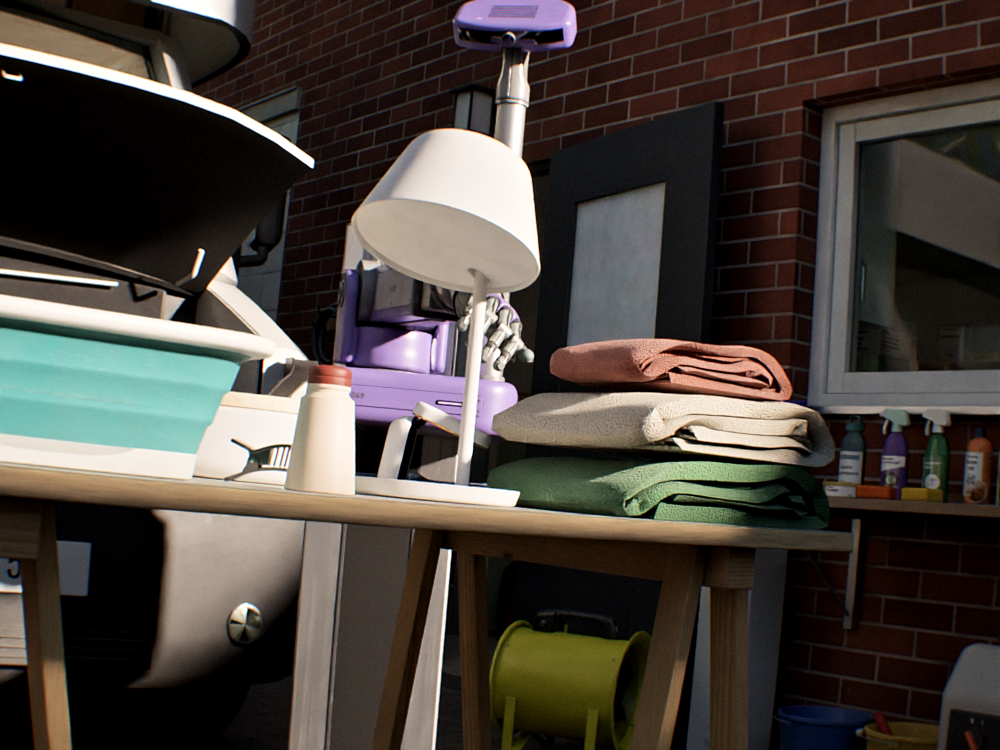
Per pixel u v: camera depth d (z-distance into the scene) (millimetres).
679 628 1395
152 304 3540
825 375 4134
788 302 4136
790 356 4112
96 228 3299
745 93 4377
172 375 1034
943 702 3034
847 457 3718
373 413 2153
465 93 5412
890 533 3730
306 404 1143
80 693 4197
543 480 1411
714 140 4189
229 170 3192
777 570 3871
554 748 4156
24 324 949
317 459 1130
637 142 4548
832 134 4191
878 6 3961
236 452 1376
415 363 2209
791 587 3991
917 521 3661
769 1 4330
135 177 3157
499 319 1570
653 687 1400
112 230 3319
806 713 3713
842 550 1487
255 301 6960
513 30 2327
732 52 4444
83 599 2654
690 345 1413
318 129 6653
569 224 4870
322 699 2344
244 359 1089
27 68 2692
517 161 1352
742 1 4430
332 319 6264
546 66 5244
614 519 1267
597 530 1253
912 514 3678
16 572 2549
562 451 4738
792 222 4158
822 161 4214
